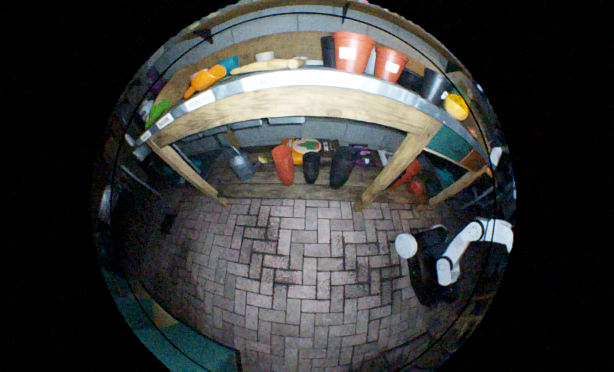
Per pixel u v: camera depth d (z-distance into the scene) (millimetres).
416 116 221
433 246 610
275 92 230
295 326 575
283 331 555
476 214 827
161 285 589
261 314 611
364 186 854
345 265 764
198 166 972
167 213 976
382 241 826
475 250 591
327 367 386
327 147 896
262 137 1066
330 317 599
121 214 965
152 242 794
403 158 382
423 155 1003
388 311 570
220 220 937
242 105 254
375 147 1076
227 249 823
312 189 845
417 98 151
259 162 702
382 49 131
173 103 325
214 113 260
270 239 865
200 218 946
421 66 243
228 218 947
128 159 394
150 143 268
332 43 187
